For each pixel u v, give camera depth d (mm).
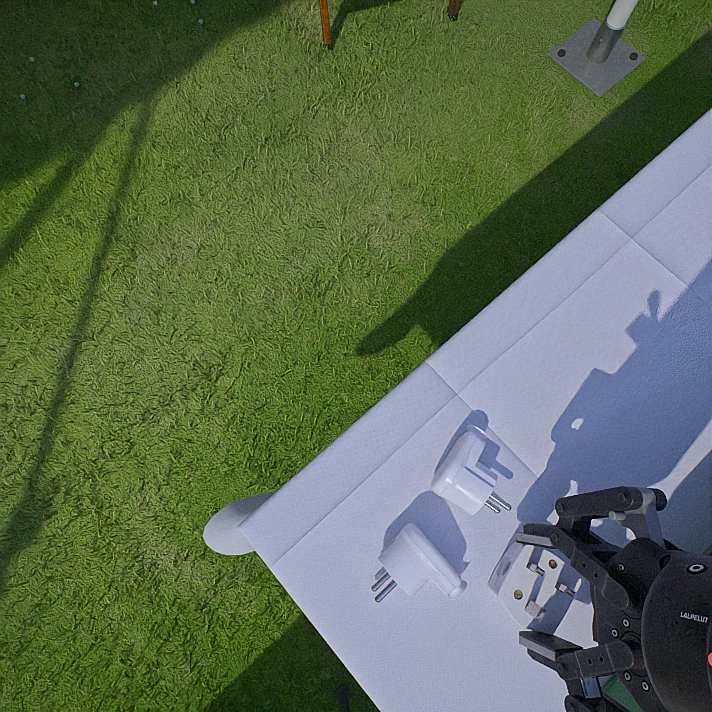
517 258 1228
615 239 420
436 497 366
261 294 1189
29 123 1338
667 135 1319
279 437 1101
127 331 1163
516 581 330
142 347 1172
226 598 1031
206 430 1121
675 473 370
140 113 1344
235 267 1225
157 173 1296
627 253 417
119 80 1373
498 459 373
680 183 434
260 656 1002
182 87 1366
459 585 336
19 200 1276
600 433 378
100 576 1043
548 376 390
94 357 1167
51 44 1406
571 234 424
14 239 1248
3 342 1177
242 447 1111
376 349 1169
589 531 305
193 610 1011
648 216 426
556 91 1358
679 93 1354
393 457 374
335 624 345
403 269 1222
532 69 1377
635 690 240
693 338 397
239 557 1051
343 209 1266
